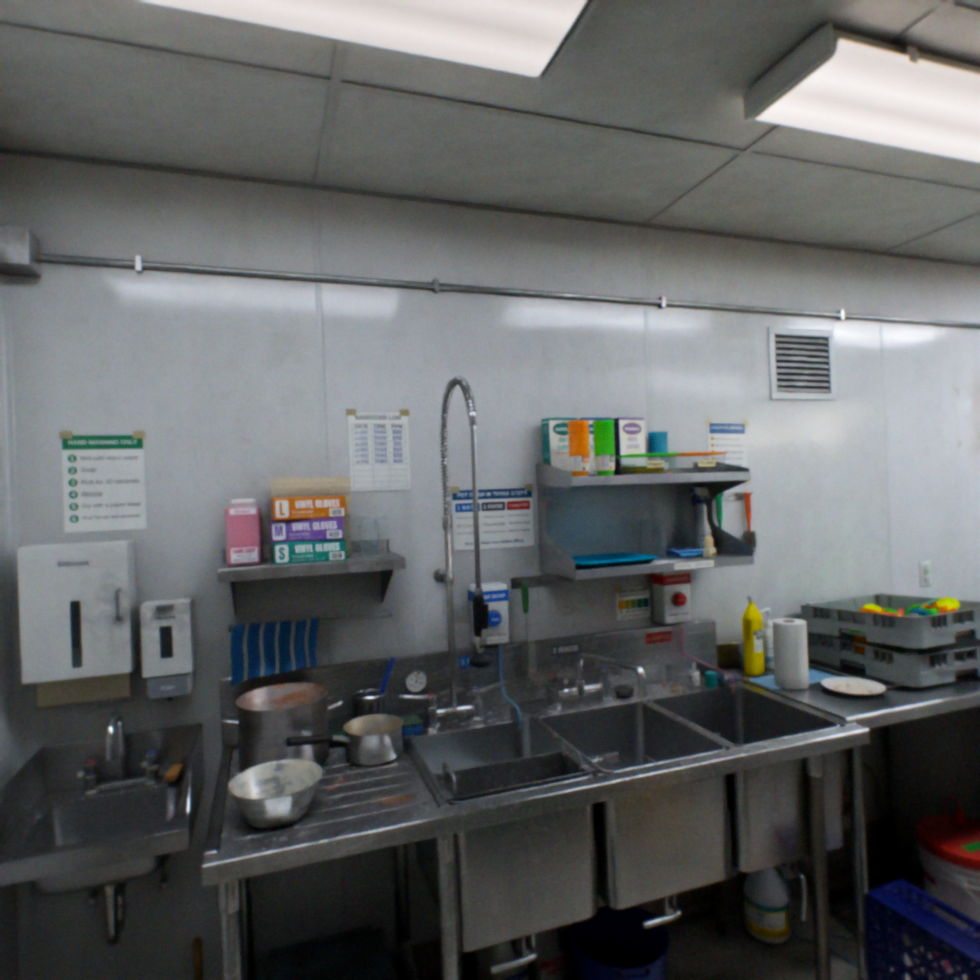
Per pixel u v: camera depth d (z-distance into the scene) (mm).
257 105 1639
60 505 1829
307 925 2028
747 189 2205
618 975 1838
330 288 2087
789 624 2264
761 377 2649
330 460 2077
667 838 1712
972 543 3037
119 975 1856
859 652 2530
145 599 1896
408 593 2152
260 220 2020
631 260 2457
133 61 1461
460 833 1527
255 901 1979
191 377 1947
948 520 2987
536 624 2301
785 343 2845
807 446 2722
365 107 1665
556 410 2342
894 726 2750
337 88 1575
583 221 2393
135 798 1779
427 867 1783
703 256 2566
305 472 2051
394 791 1609
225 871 1310
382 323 2140
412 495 2163
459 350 2226
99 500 1859
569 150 1912
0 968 1638
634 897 1678
